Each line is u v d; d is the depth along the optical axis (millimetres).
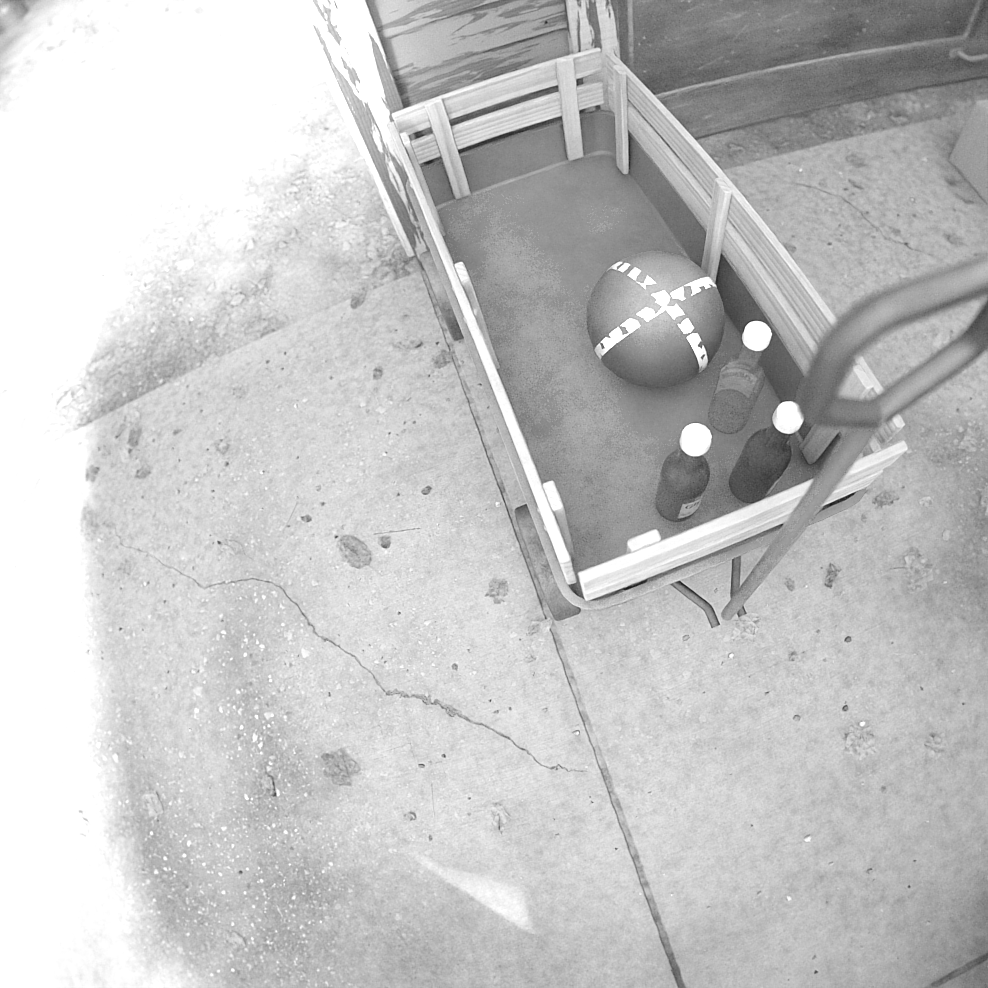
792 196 1270
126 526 1278
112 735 1097
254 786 1012
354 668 1064
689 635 978
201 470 1289
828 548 980
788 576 978
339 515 1181
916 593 918
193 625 1155
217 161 1745
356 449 1228
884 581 938
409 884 904
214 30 2228
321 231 1494
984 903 700
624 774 915
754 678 930
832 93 1312
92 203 1850
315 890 923
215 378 1381
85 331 1571
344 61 848
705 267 887
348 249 1447
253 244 1534
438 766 974
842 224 1217
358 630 1089
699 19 1066
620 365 805
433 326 1306
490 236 1074
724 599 987
